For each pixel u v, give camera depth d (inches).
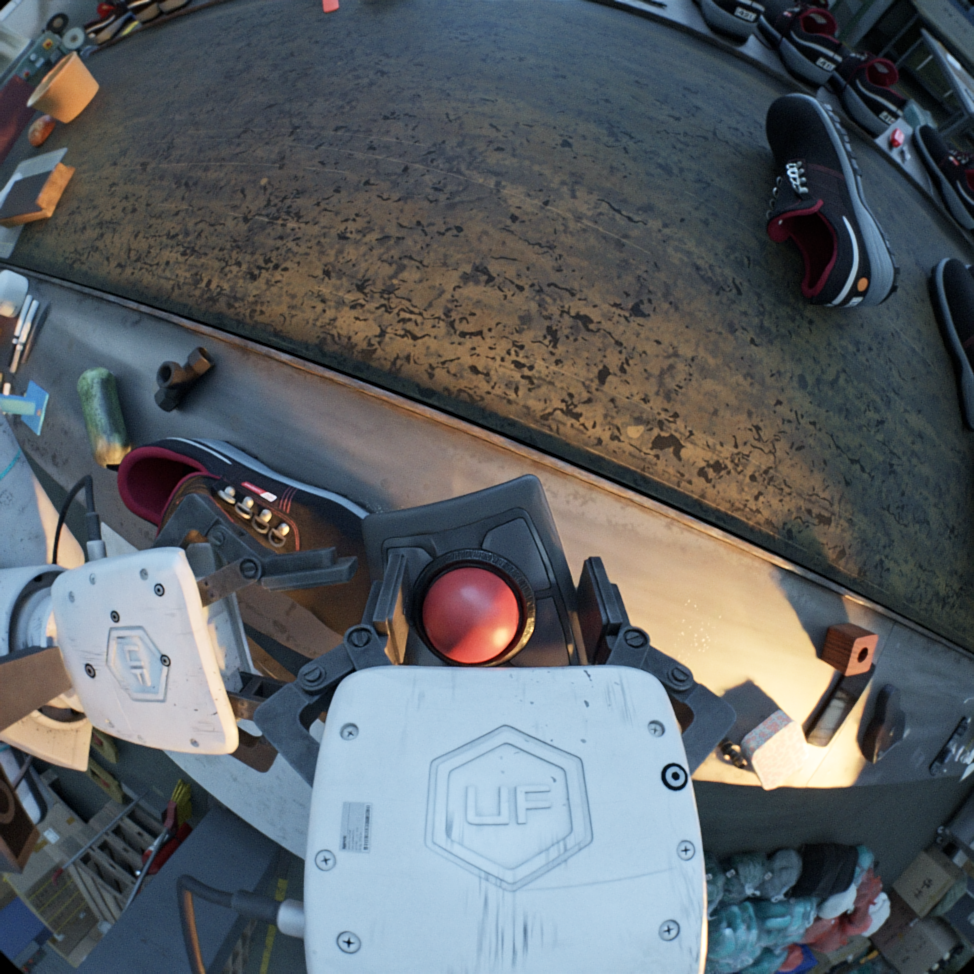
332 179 14.41
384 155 14.34
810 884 36.26
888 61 7.70
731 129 13.95
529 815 2.79
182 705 5.01
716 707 4.39
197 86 14.32
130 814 44.66
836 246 11.21
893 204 13.73
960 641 14.29
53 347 14.87
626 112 14.07
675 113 14.00
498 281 14.42
